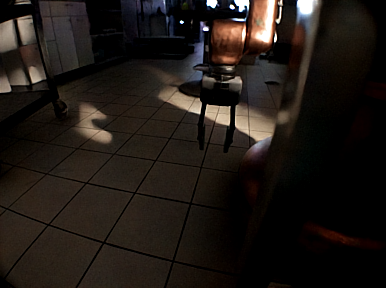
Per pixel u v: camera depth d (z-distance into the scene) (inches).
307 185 5.08
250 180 19.88
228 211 25.63
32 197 26.77
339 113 3.99
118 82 80.04
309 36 3.48
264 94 68.11
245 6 219.42
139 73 94.18
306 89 3.92
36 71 67.24
